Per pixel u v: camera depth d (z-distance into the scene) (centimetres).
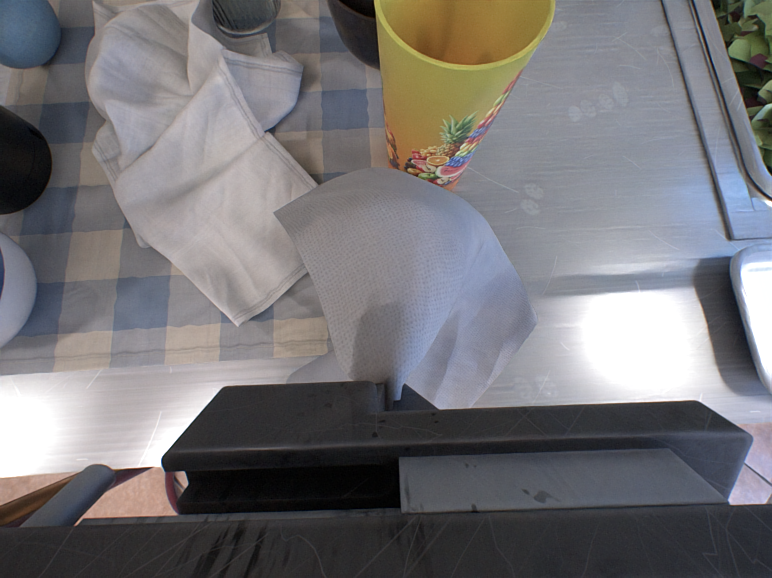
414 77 13.2
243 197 22.9
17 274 19.2
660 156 25.6
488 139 25.8
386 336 9.9
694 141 25.9
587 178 25.2
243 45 27.1
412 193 13.5
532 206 24.7
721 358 22.5
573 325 22.9
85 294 22.9
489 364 22.2
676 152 25.7
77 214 24.1
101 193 24.4
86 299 22.8
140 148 21.6
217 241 23.3
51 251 23.5
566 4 28.6
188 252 23.2
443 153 18.0
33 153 23.3
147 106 21.0
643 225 24.5
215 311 22.7
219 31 26.1
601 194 24.9
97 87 20.5
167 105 21.8
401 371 9.4
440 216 12.6
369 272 11.0
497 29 16.3
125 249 23.6
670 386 22.1
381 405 7.5
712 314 23.1
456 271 11.8
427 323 10.3
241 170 22.1
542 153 25.6
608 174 25.3
